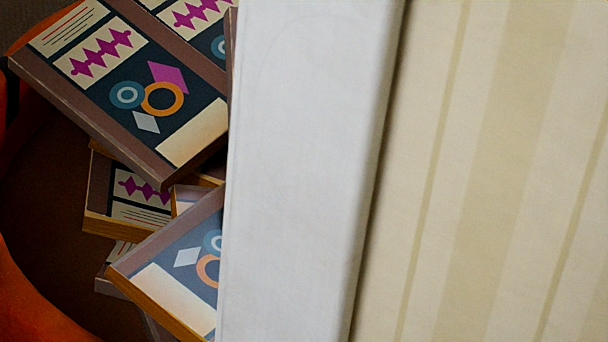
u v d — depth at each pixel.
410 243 0.734
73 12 1.302
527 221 0.681
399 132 0.694
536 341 0.724
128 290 1.129
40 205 1.351
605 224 0.655
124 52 1.279
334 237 0.740
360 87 0.670
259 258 0.784
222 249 0.816
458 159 0.683
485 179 0.680
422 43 0.654
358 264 0.757
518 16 0.616
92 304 1.283
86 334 1.134
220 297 0.844
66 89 1.257
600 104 0.619
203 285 1.138
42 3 1.570
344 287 0.761
